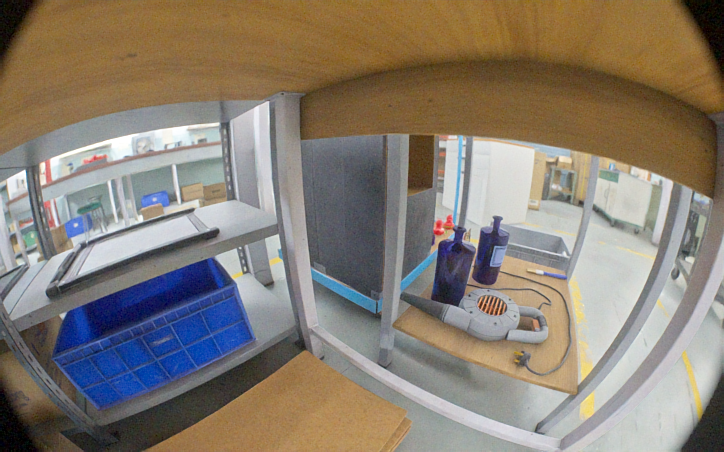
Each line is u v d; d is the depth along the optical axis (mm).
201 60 163
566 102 147
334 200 730
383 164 573
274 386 377
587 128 139
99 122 226
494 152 1628
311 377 410
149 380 311
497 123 210
